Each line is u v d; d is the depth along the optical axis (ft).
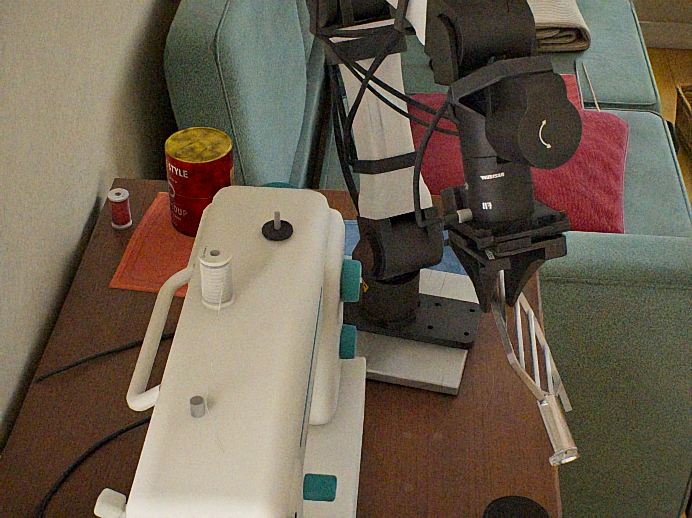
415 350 4.109
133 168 5.604
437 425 3.887
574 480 6.072
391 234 3.852
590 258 5.380
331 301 3.180
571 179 6.237
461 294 4.359
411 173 3.863
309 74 7.903
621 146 6.697
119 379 4.032
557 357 5.547
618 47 8.183
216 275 2.807
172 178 4.555
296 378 2.709
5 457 3.740
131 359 4.113
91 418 3.883
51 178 4.304
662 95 10.664
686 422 5.772
